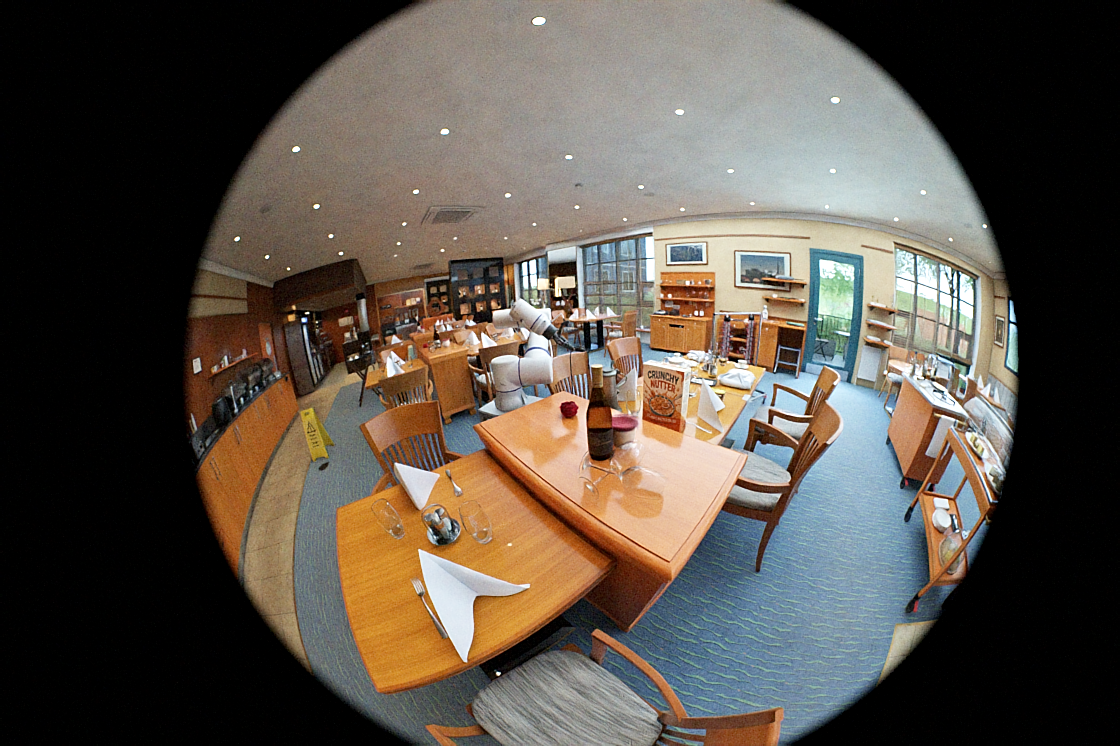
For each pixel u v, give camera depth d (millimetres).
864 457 1529
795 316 3793
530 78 850
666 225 5042
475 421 2803
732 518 1378
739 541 1192
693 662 555
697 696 368
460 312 8458
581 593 460
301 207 970
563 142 1854
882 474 1233
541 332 1200
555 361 1851
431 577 327
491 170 2220
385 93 444
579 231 6135
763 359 3994
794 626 548
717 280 4690
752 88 744
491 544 579
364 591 299
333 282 3510
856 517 1003
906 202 932
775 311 4048
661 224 5101
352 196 1502
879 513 913
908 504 787
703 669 505
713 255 4574
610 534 522
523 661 570
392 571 404
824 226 2843
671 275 5353
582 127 1601
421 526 592
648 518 556
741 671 430
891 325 2400
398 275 7927
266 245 916
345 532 455
